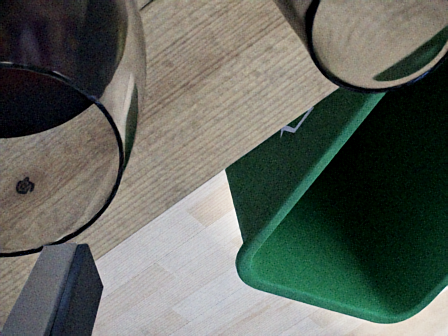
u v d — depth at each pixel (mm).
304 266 1112
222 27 503
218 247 1712
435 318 2027
